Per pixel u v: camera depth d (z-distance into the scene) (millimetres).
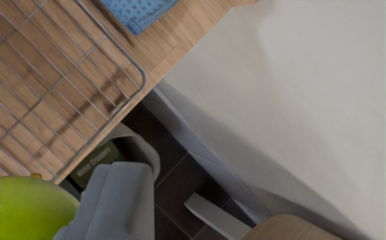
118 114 460
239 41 615
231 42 636
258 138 874
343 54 464
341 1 405
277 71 601
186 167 1479
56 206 111
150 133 1427
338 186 759
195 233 1515
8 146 447
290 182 941
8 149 447
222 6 504
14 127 430
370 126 534
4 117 443
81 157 472
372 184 654
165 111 1247
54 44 432
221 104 880
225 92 811
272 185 1064
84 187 1296
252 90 714
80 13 456
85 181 1178
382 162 580
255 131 855
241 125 889
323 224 1002
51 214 109
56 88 456
